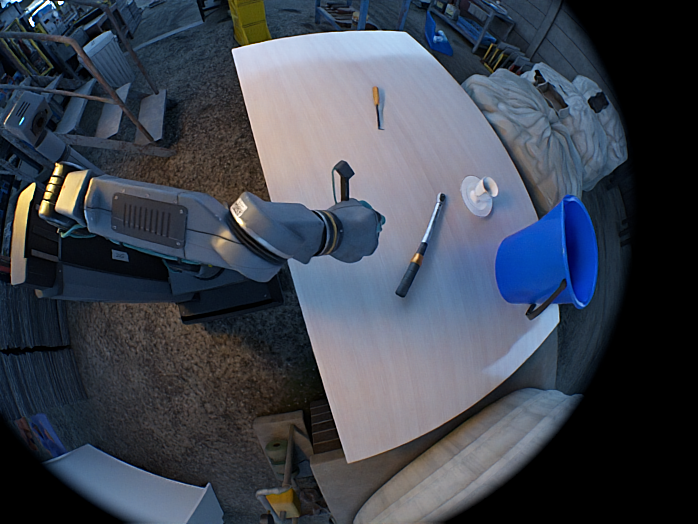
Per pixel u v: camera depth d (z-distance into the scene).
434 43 1.876
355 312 0.466
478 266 0.467
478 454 0.209
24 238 0.246
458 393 0.354
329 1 2.421
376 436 0.344
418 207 0.536
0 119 0.591
